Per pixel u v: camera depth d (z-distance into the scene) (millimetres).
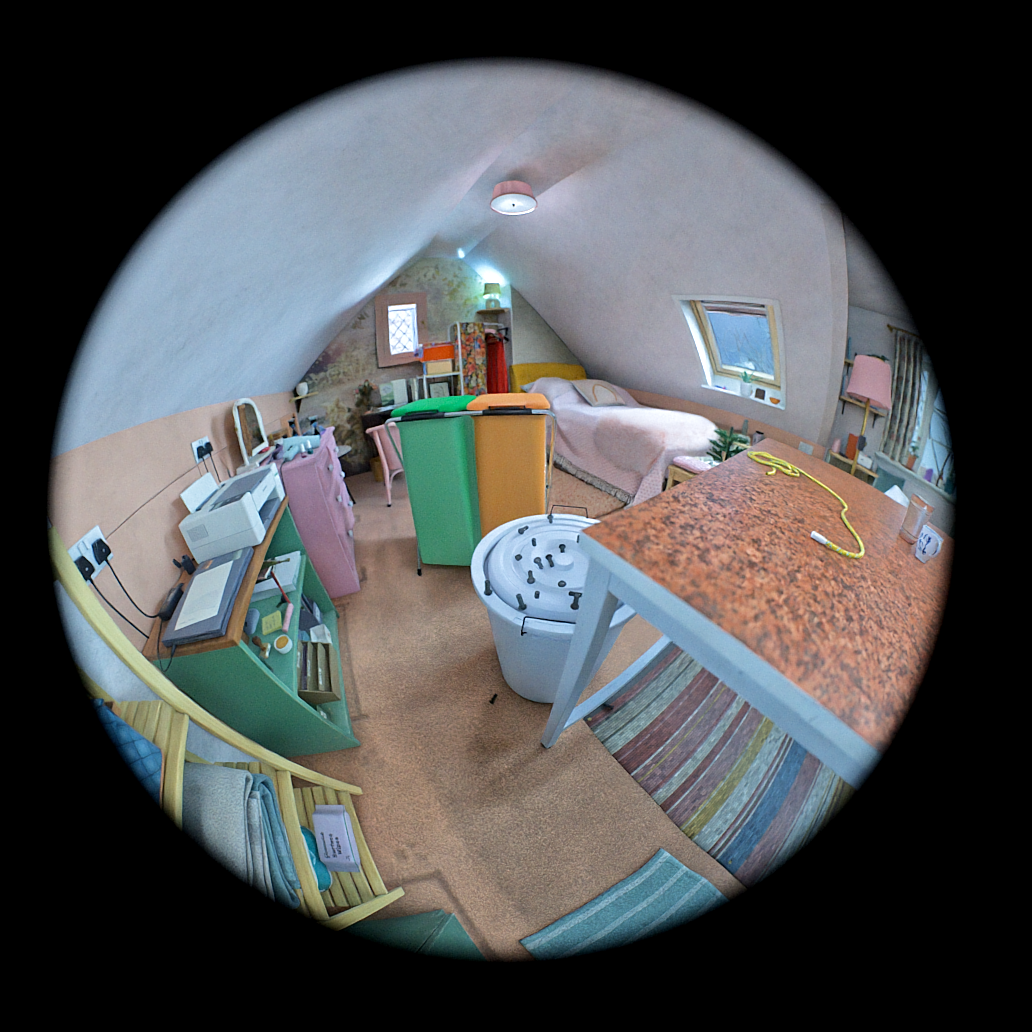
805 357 870
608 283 1742
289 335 1118
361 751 627
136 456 276
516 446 1136
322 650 881
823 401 959
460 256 2306
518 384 2977
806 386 1031
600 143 456
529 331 2911
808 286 475
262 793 188
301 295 848
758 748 427
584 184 850
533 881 248
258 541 578
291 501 1022
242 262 310
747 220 448
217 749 260
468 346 2724
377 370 2638
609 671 930
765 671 113
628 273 1495
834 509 275
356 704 799
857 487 368
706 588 191
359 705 798
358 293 1659
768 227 387
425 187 688
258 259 363
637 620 1139
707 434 1877
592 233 1282
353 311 2033
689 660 886
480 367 2900
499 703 852
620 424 1863
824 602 132
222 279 290
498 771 613
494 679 946
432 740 709
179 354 323
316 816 291
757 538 240
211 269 223
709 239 751
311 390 2358
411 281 2303
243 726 383
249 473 734
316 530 1135
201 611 320
